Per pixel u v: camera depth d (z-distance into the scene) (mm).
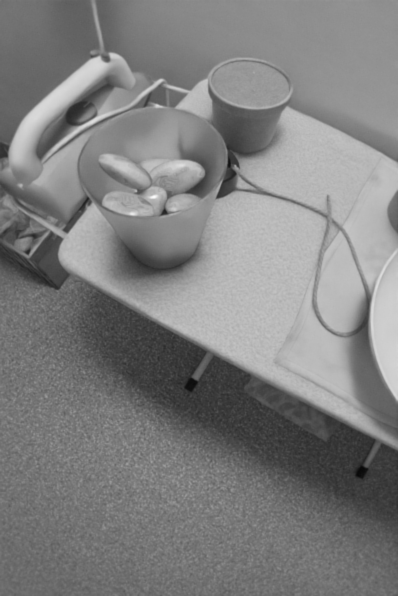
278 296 485
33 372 1322
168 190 395
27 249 1306
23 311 1380
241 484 1234
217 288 487
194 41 562
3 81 934
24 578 1111
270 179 530
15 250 1121
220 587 1129
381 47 411
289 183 529
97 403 1300
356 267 496
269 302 483
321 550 1166
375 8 360
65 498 1207
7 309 1381
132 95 532
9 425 1269
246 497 1222
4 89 974
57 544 1158
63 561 1140
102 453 1255
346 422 453
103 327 1369
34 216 531
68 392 1307
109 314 1382
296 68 523
